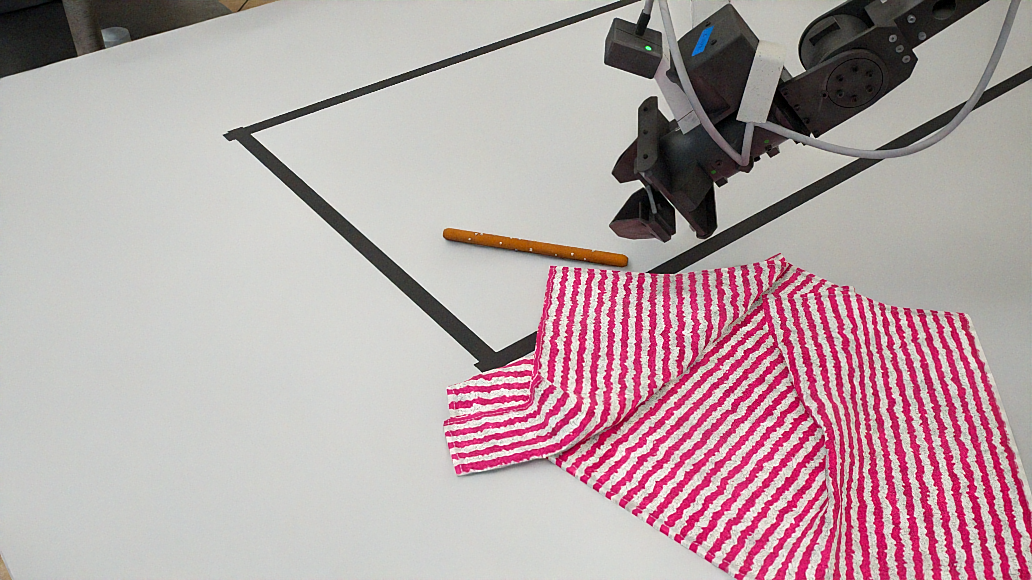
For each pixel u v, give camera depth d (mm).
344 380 820
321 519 710
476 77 1234
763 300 883
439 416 788
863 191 1038
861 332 846
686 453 754
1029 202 1023
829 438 727
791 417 782
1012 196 1032
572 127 1139
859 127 1141
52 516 711
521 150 1100
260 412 791
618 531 702
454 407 782
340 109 1172
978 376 818
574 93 1202
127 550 689
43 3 2632
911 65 766
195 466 748
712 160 828
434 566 680
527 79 1230
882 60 756
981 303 897
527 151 1099
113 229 984
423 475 742
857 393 792
